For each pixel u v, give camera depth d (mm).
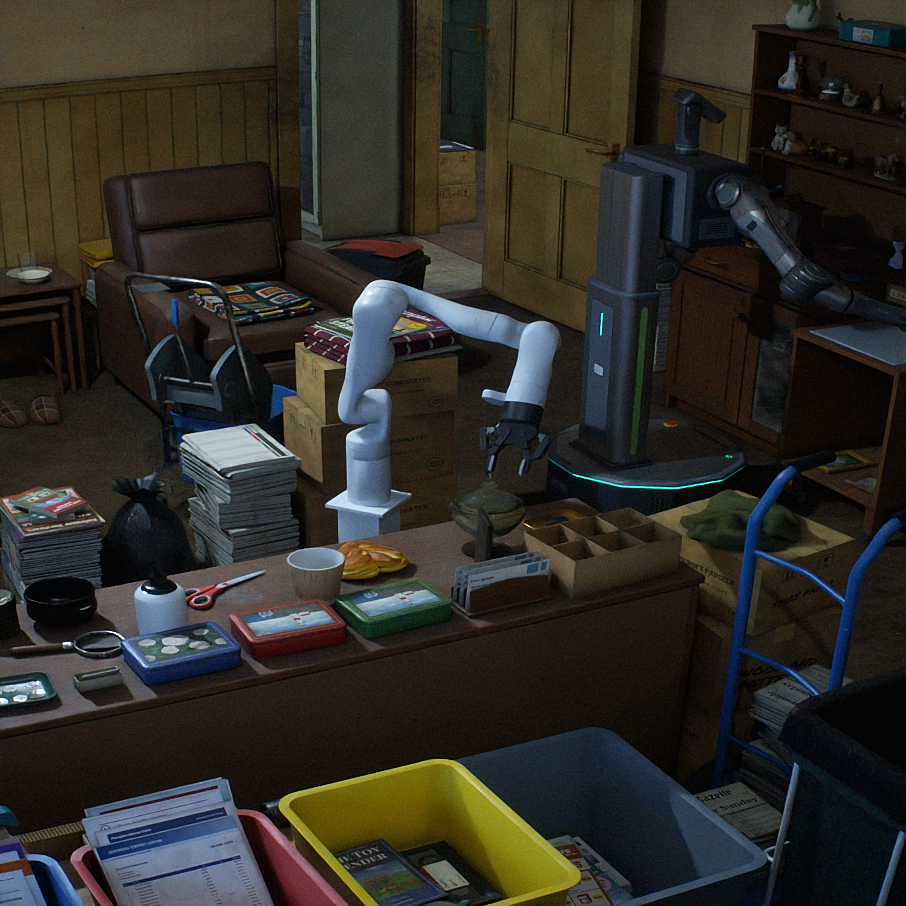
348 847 2541
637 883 3091
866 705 2745
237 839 2361
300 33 8269
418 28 7718
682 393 5797
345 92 7837
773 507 3428
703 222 4413
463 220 8577
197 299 5776
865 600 4486
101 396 5996
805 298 4038
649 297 4544
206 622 2862
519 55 6567
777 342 5466
